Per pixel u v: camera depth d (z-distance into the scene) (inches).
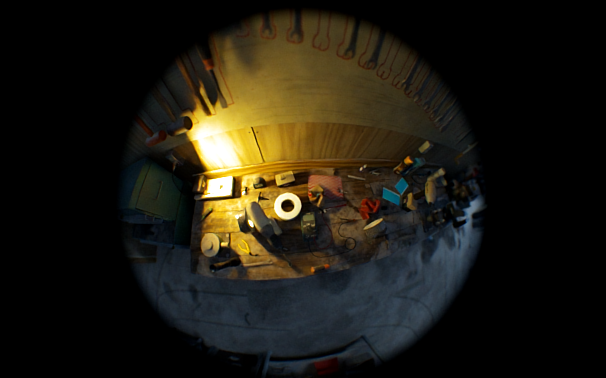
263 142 22.73
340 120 18.59
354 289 49.23
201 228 24.84
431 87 9.37
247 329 38.36
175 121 10.63
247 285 48.24
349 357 27.79
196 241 23.48
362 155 30.03
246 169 28.75
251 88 11.87
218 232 24.93
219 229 25.21
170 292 38.64
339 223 27.24
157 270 42.01
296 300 46.93
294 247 24.88
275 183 30.42
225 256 22.67
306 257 24.17
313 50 8.29
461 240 56.85
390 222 27.44
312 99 14.71
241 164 28.12
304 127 20.54
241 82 10.76
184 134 14.95
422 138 22.32
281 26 5.53
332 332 39.73
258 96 13.18
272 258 23.75
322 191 29.08
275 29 5.75
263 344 35.35
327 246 25.07
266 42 6.94
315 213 27.93
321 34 6.51
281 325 41.05
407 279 49.51
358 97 14.21
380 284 49.64
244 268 22.44
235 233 25.20
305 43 7.50
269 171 31.21
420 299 42.97
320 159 29.52
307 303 46.47
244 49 7.12
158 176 17.67
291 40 7.09
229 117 15.16
